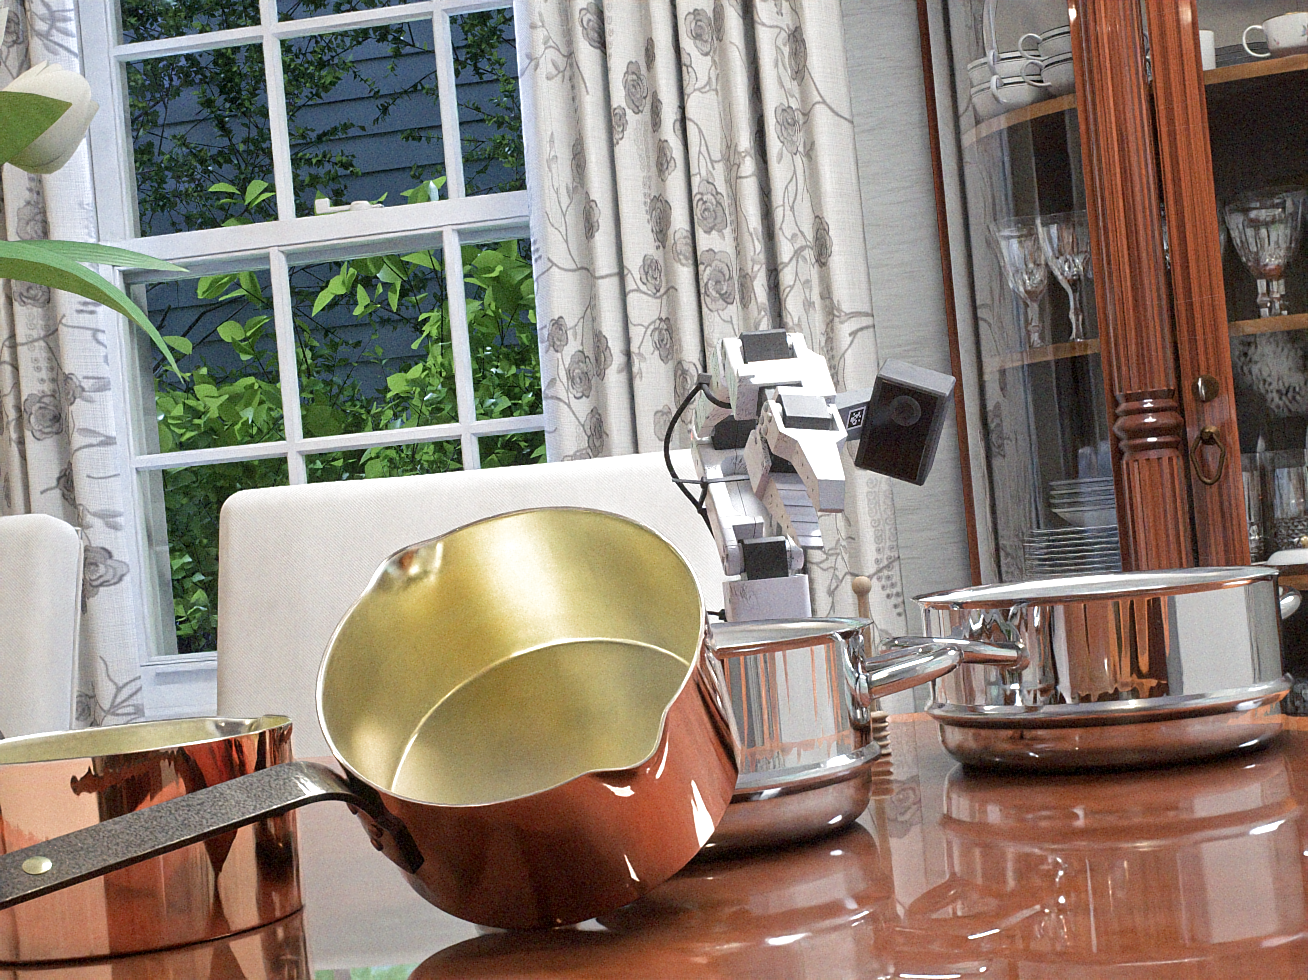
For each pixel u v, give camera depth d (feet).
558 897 2.540
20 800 2.656
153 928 2.671
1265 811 2.966
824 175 8.304
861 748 3.124
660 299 8.550
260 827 2.788
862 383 8.316
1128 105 7.142
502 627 2.920
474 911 2.591
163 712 9.276
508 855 2.478
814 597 8.290
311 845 3.517
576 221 8.643
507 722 2.866
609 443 8.454
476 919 2.605
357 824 3.730
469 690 2.931
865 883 2.694
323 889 3.046
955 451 8.697
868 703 3.154
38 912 2.655
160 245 9.494
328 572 5.756
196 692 9.463
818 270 8.434
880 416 4.104
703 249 8.375
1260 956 2.093
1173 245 7.212
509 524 2.805
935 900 2.538
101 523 8.943
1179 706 3.440
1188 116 7.179
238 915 2.744
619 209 8.496
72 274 3.668
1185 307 7.199
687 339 8.377
